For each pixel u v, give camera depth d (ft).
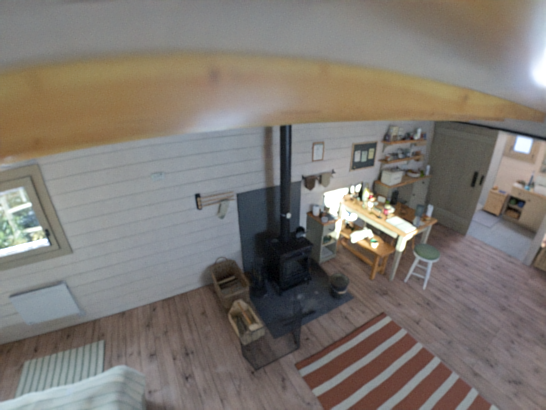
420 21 1.230
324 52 1.862
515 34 0.444
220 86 1.731
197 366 6.492
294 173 9.701
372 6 1.085
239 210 8.991
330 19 1.248
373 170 12.132
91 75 1.292
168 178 7.345
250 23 1.238
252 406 5.508
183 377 6.150
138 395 4.568
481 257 10.726
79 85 1.278
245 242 9.707
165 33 1.195
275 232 10.292
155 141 6.732
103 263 7.230
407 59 2.070
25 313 6.082
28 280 6.089
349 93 2.339
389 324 7.701
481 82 2.970
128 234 7.336
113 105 1.429
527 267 9.672
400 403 5.325
